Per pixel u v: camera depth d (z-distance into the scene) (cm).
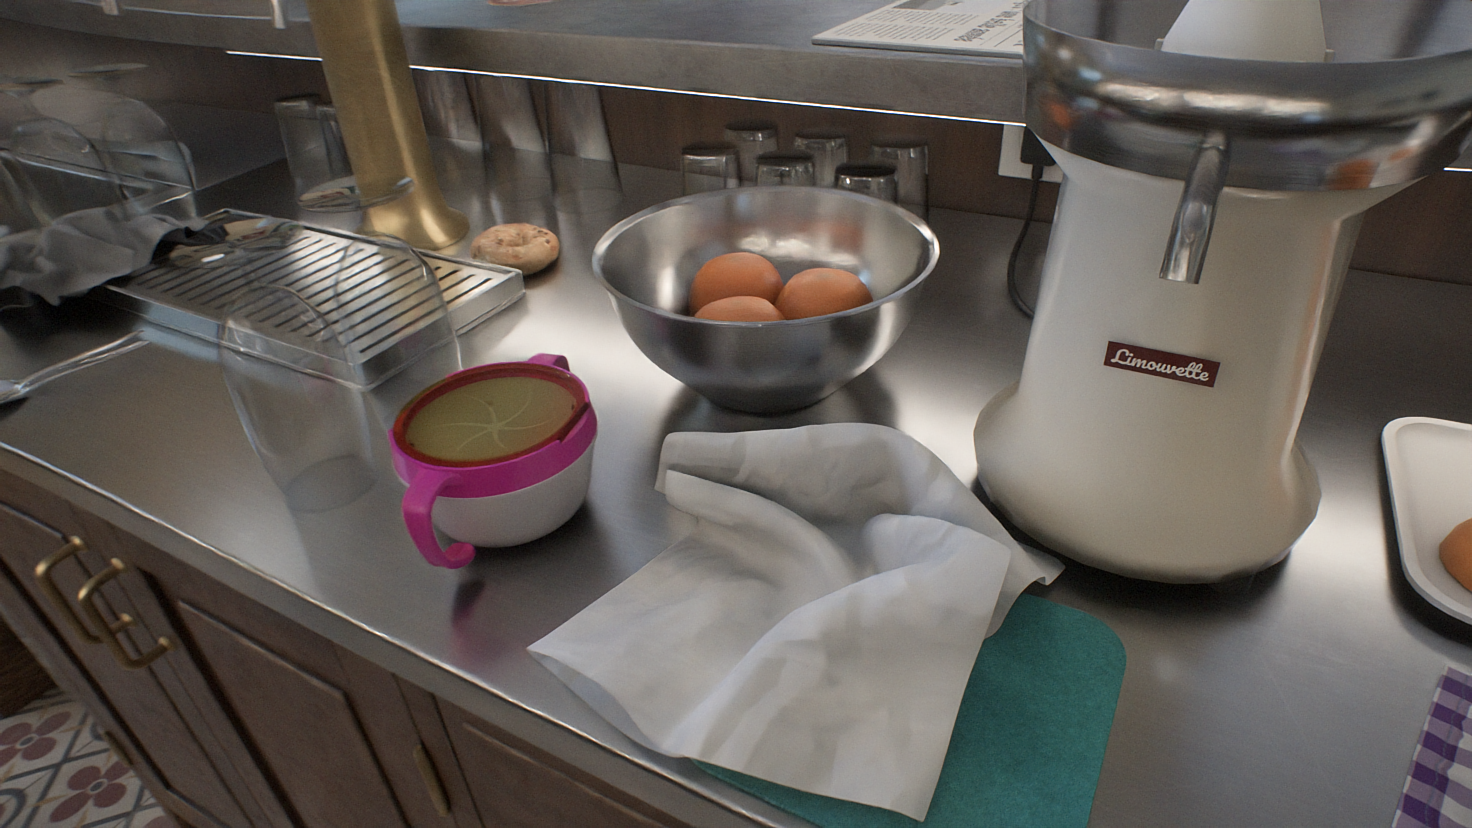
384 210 89.0
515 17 90.2
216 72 144.1
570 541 52.3
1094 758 38.6
